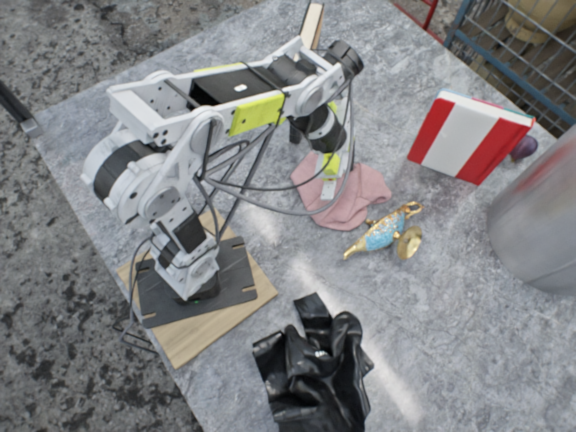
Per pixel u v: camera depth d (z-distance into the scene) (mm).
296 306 740
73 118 925
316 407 608
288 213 494
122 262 786
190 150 389
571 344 736
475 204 850
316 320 725
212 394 692
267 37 1038
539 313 758
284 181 866
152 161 386
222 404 686
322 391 649
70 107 937
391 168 883
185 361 700
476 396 698
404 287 774
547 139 920
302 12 1077
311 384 662
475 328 745
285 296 764
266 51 1019
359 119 936
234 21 1060
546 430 679
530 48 1686
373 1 1099
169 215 455
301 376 656
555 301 768
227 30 1046
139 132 352
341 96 605
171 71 987
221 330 722
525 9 1402
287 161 886
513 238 741
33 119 897
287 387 694
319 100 533
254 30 1048
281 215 833
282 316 748
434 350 728
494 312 758
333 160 643
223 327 724
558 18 1374
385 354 724
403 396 696
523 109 1905
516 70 1456
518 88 1713
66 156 883
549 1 1346
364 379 706
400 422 679
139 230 814
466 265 794
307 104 513
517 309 761
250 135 913
